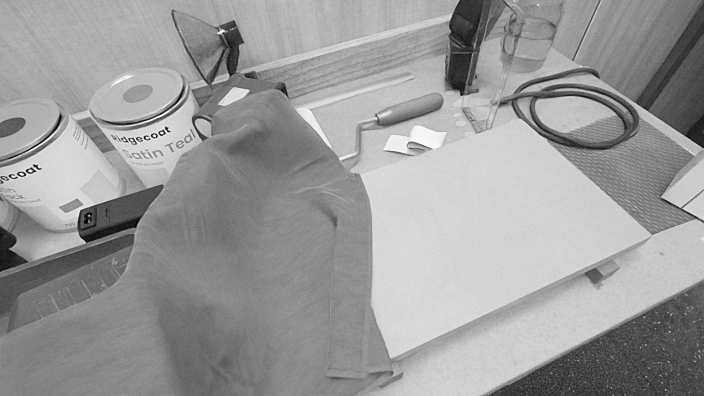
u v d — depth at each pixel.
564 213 0.378
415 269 0.347
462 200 0.395
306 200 0.400
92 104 0.394
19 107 0.400
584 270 0.347
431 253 0.357
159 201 0.277
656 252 0.387
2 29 0.398
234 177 0.349
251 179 0.375
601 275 0.356
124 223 0.396
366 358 0.293
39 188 0.385
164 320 0.206
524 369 0.324
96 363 0.186
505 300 0.324
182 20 0.394
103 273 0.366
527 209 0.383
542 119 0.524
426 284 0.337
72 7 0.408
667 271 0.374
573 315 0.351
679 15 0.857
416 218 0.383
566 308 0.356
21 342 0.183
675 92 1.134
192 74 0.513
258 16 0.492
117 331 0.191
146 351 0.192
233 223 0.336
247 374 0.271
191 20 0.402
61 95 0.467
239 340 0.272
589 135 0.499
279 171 0.410
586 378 1.039
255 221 0.368
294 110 0.407
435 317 0.318
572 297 0.362
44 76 0.445
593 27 0.769
